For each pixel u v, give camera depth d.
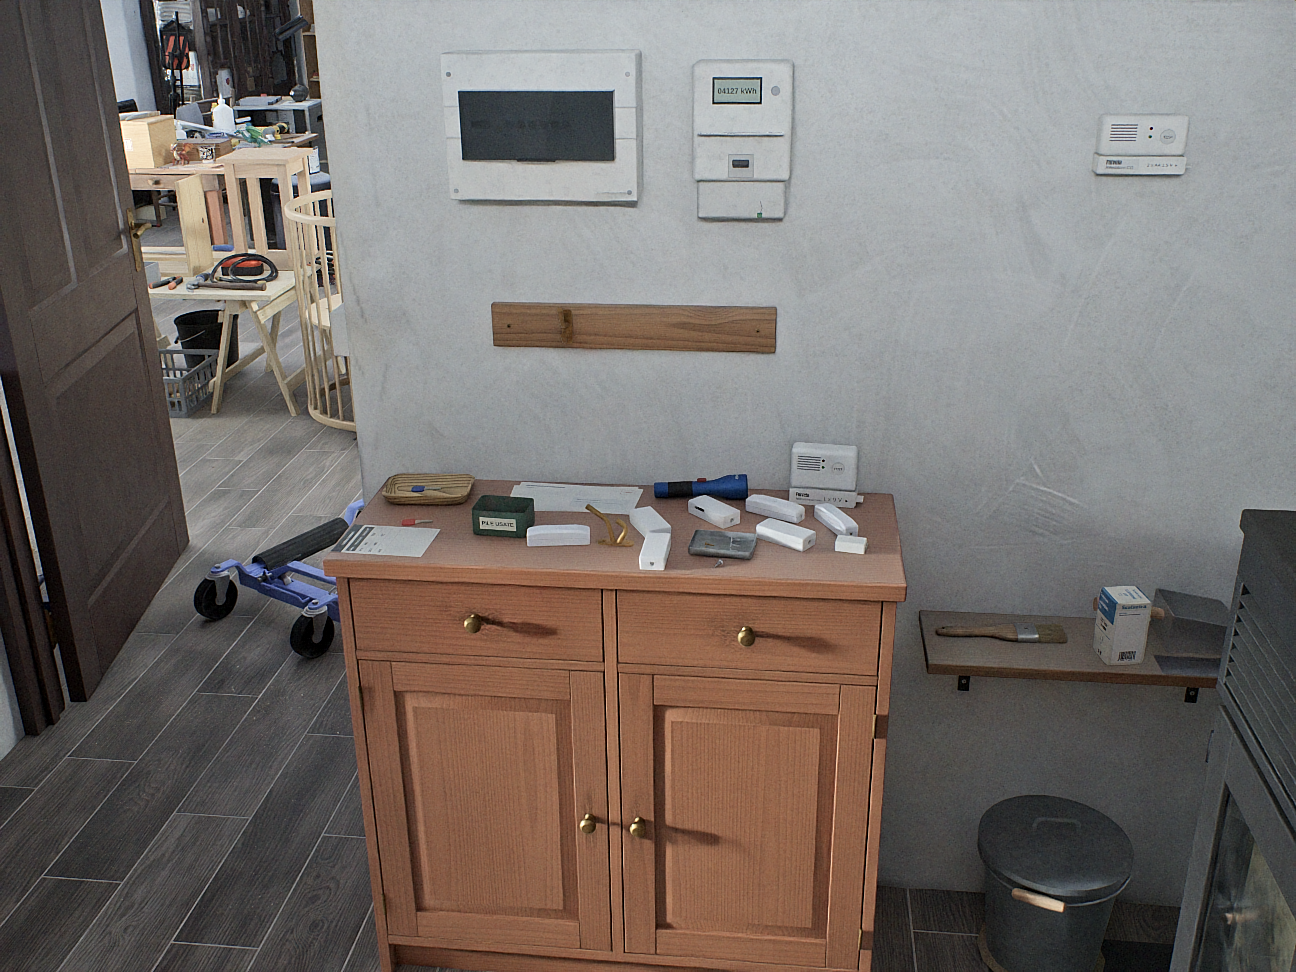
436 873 2.239
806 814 2.100
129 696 3.236
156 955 2.397
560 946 2.267
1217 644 2.142
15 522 2.931
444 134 2.082
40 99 3.044
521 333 2.174
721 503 2.130
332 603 3.486
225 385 5.513
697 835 2.142
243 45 10.195
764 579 1.925
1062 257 2.045
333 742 3.036
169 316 6.637
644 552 1.961
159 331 5.758
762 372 2.173
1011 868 2.208
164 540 3.819
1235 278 2.023
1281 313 2.037
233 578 3.839
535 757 2.120
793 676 2.002
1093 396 2.121
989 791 2.438
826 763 2.062
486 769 2.141
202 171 6.530
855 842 2.108
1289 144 1.940
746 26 1.964
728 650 1.998
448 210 2.128
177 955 2.397
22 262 2.919
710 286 2.126
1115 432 2.141
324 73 2.068
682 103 2.019
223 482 4.539
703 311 2.122
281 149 5.386
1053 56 1.931
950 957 2.368
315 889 2.560
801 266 2.096
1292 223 1.983
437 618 2.037
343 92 2.074
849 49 1.959
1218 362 2.077
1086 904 2.172
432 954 2.349
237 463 4.707
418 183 2.115
